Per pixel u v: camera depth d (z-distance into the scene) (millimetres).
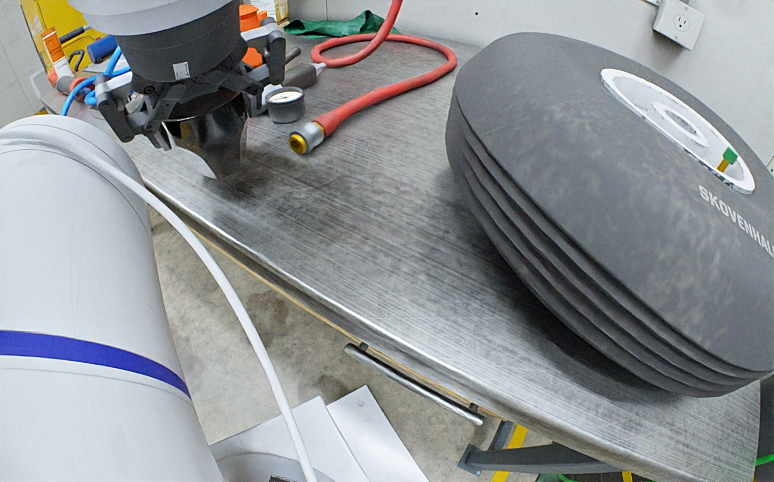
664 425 145
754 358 75
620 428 151
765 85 209
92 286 85
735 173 150
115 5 68
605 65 227
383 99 391
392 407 986
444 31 617
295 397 1003
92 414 57
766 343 70
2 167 76
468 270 233
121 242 117
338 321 232
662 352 111
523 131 154
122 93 151
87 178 114
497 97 174
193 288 1261
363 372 1063
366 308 215
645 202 106
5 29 1423
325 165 309
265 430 257
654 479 141
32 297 61
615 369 178
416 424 948
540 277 165
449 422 947
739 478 88
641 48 384
